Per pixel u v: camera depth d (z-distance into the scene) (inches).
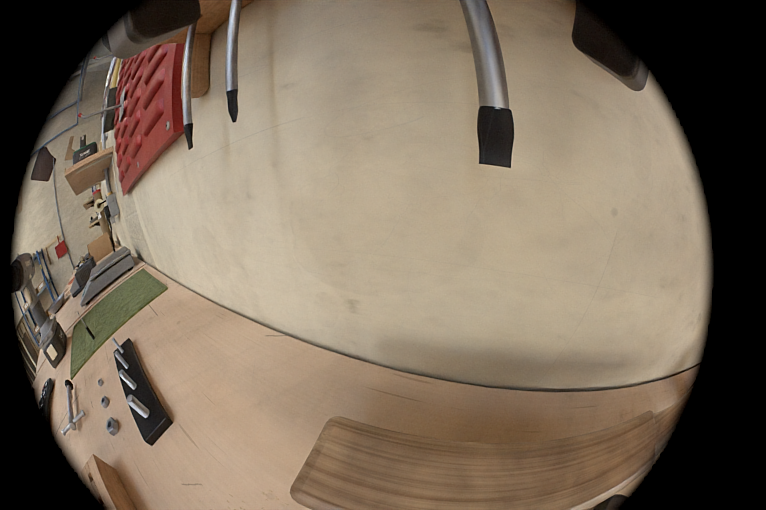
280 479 3.21
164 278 12.46
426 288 4.51
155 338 7.06
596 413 2.73
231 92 2.45
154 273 13.53
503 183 2.90
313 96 3.27
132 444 2.44
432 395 5.12
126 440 2.42
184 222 7.57
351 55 2.60
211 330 7.76
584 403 3.26
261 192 4.96
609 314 2.70
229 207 5.74
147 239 12.44
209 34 2.50
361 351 6.56
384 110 3.04
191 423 4.08
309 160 4.05
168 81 3.32
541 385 4.45
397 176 3.59
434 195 3.51
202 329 7.80
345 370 6.15
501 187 2.94
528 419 3.73
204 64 3.10
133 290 10.91
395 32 2.10
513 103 2.13
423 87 2.59
